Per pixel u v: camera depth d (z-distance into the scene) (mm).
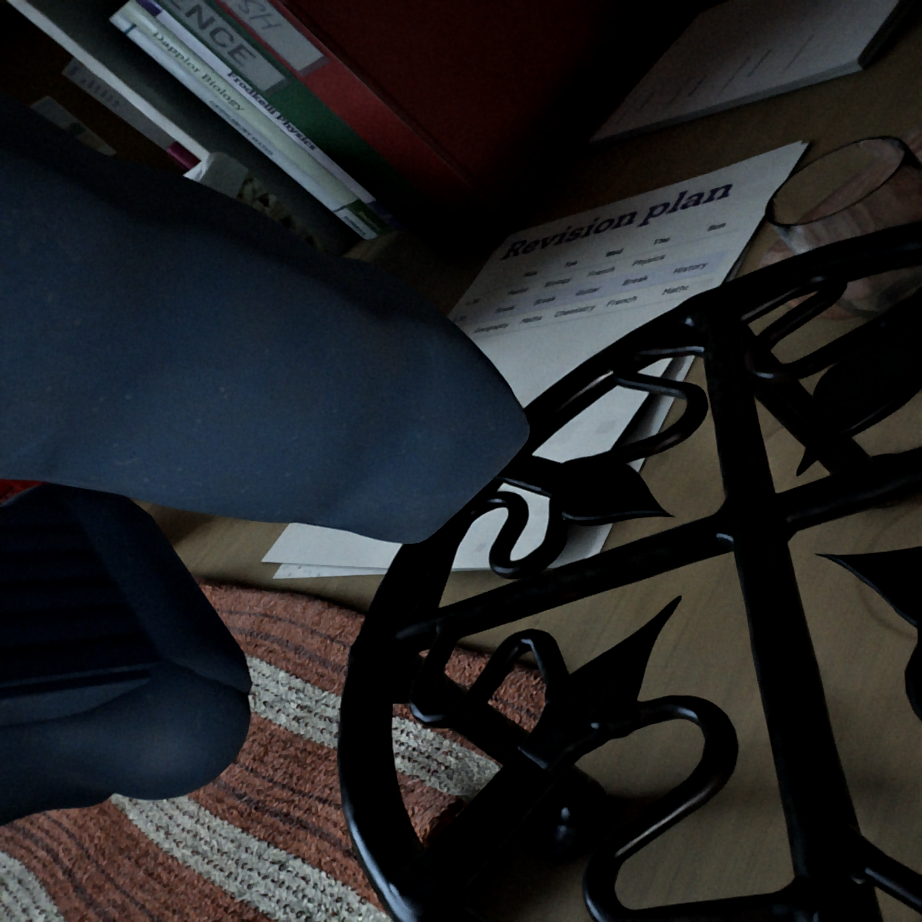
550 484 262
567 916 300
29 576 112
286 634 494
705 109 635
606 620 375
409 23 661
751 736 304
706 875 283
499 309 621
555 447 472
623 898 293
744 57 650
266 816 410
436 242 748
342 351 86
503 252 681
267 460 84
